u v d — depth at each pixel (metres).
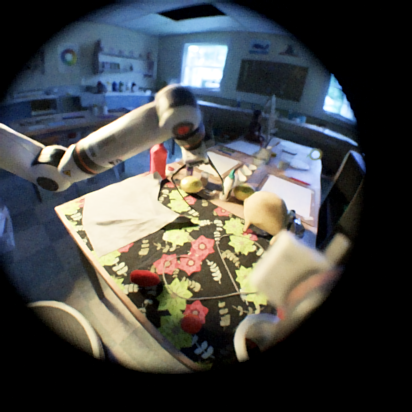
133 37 3.762
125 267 0.410
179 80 4.347
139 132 0.268
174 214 0.598
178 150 3.333
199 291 0.375
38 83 2.804
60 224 1.423
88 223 0.521
